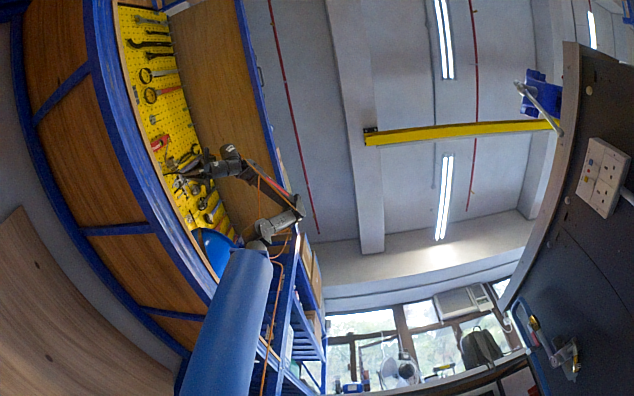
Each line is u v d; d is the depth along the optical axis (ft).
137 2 2.637
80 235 1.919
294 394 4.620
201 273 1.987
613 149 0.771
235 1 3.595
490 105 7.802
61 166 1.554
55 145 1.433
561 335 1.231
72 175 1.607
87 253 1.975
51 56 0.984
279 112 8.298
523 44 6.349
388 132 7.325
